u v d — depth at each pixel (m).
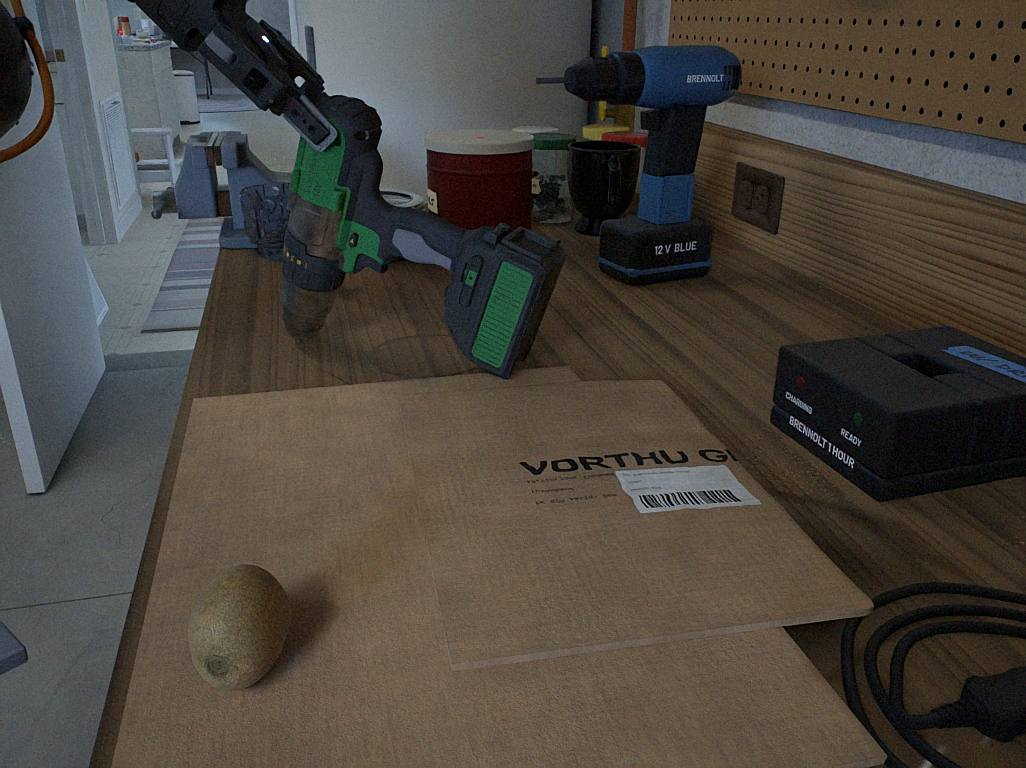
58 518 2.157
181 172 1.072
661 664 0.387
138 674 0.379
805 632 0.415
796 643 0.407
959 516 0.515
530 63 1.475
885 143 0.900
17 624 1.785
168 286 3.950
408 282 0.951
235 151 1.045
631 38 1.404
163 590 0.434
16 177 2.248
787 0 1.008
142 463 2.421
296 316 0.740
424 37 1.418
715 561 0.453
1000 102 0.720
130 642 0.407
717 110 1.246
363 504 0.511
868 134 0.925
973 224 0.734
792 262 1.011
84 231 4.938
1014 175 0.742
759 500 0.514
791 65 1.012
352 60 1.478
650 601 0.422
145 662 0.386
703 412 0.647
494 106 1.474
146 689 0.371
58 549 2.034
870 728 0.354
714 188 1.183
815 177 0.951
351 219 0.690
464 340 0.681
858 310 0.872
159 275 4.132
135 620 0.422
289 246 0.704
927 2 0.791
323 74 1.549
